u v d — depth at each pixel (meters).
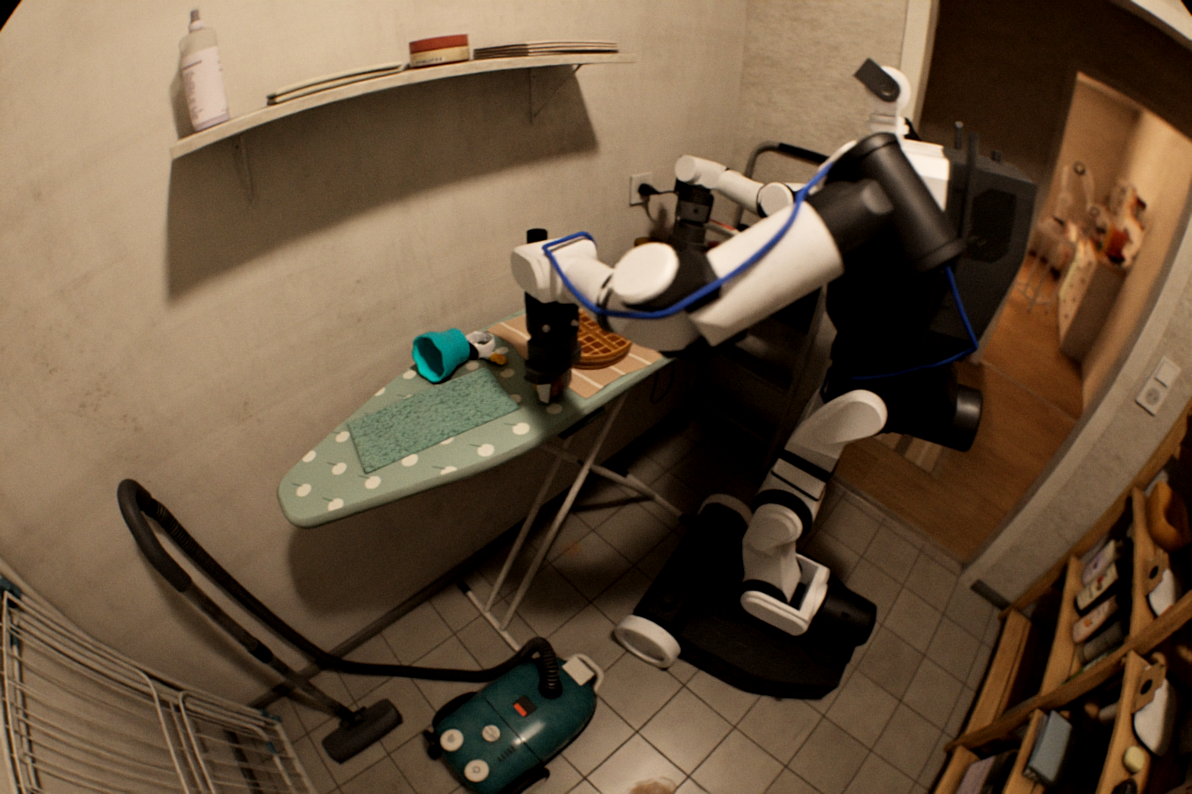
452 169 0.857
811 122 1.196
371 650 1.357
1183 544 0.572
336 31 0.542
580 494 1.851
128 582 0.686
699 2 0.984
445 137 0.806
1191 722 0.283
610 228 1.261
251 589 0.969
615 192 1.200
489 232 1.006
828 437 0.797
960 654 1.284
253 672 1.075
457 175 0.873
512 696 1.086
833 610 1.124
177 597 0.803
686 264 0.476
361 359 0.940
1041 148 1.609
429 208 0.872
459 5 0.649
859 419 0.739
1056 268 3.917
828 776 1.063
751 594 1.197
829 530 1.712
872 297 0.594
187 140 0.369
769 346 1.767
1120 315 2.006
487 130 0.857
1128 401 0.799
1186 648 0.433
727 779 1.093
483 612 1.464
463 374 0.956
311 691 0.976
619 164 1.153
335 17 0.524
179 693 0.796
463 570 1.570
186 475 0.734
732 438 2.070
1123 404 0.815
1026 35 1.292
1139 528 0.699
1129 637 0.525
